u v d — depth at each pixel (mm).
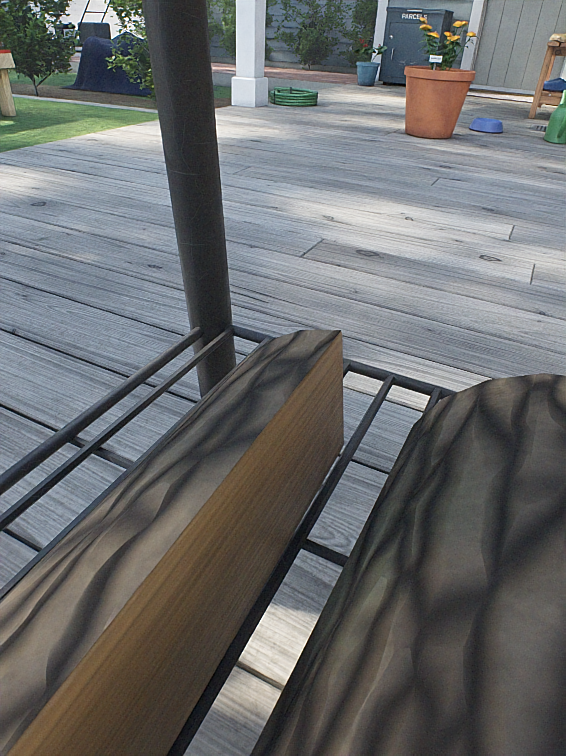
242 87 3111
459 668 112
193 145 280
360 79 4618
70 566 135
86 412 282
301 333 235
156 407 695
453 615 124
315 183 1692
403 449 231
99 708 116
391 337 877
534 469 159
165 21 241
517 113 3555
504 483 158
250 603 188
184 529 138
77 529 159
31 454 253
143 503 150
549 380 200
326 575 494
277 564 209
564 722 97
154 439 643
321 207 1474
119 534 140
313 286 1031
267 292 1000
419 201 1572
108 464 604
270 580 202
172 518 141
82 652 109
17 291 962
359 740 107
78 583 127
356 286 1040
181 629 145
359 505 569
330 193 1600
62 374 748
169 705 146
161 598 132
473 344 869
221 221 322
